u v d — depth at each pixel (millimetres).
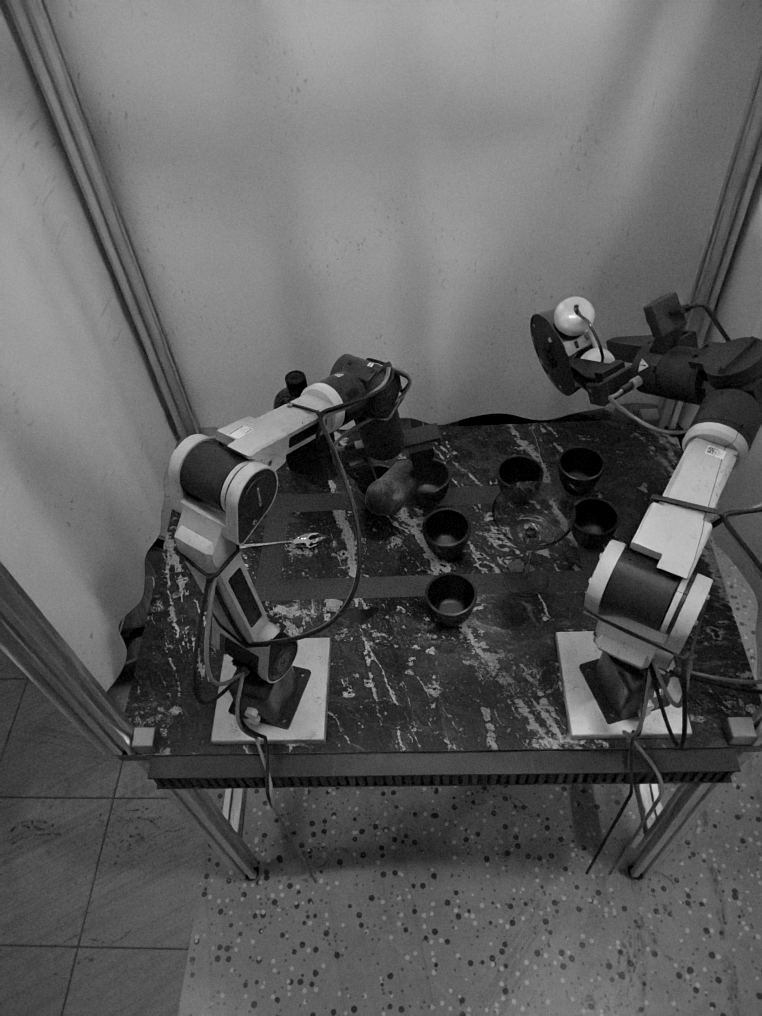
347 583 1181
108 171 1005
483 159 1014
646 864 1481
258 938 1557
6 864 1682
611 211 1067
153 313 1156
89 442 1045
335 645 1115
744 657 1060
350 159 1011
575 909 1551
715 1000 1440
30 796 1774
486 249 1120
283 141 990
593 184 1026
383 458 1026
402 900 1583
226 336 1249
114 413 1117
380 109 965
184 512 772
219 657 1116
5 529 828
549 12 873
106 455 1087
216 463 740
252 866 1613
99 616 1042
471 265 1137
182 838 1691
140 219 1068
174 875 1644
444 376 1290
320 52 907
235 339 1258
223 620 896
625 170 1023
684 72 931
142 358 1241
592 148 987
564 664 1056
